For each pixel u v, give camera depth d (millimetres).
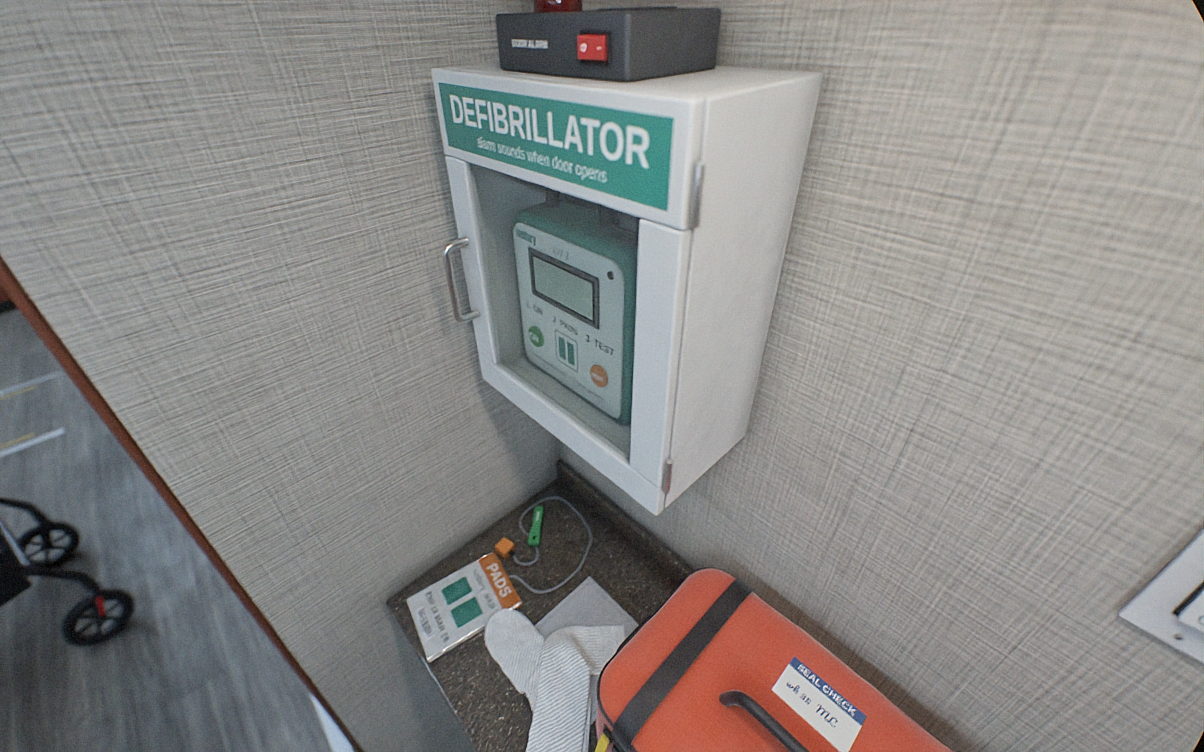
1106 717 461
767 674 572
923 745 515
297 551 727
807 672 569
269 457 641
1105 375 366
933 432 475
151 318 499
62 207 427
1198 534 358
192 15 435
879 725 529
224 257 521
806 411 573
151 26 421
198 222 495
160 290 495
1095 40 307
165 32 428
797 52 432
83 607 1750
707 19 424
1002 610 495
